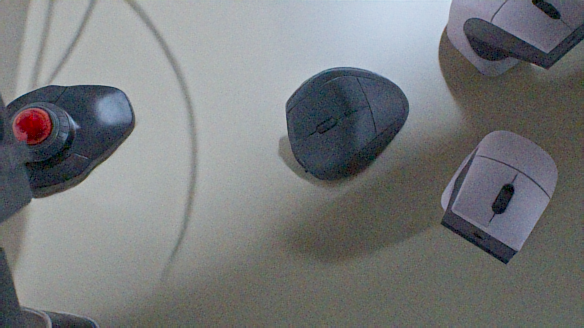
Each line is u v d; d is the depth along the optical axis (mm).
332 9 599
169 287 526
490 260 527
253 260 531
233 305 520
